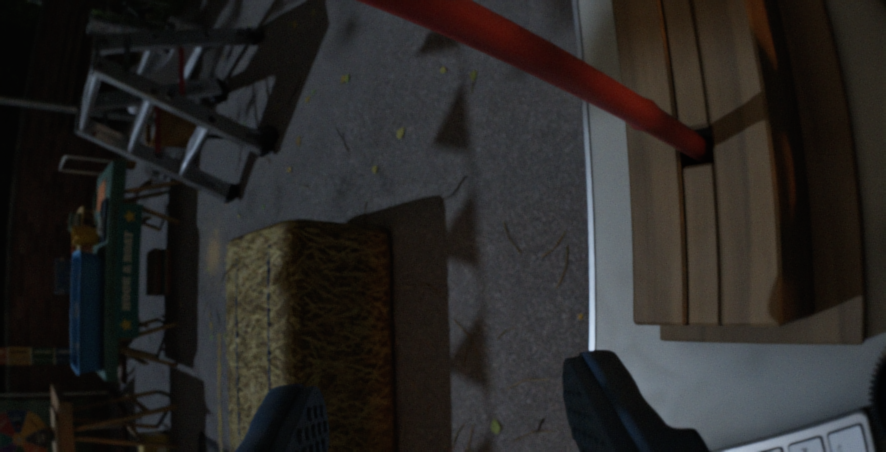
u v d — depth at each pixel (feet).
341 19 6.106
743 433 0.718
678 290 0.536
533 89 3.893
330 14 6.321
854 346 0.598
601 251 0.950
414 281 4.834
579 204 3.552
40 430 9.005
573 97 3.613
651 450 0.233
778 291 0.451
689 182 0.534
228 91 8.877
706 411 0.771
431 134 4.762
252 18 8.344
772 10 0.587
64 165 16.886
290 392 0.359
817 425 0.604
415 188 4.893
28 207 16.040
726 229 0.497
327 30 6.345
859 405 0.581
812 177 0.609
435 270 4.630
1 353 13.425
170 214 11.181
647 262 0.567
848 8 0.597
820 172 0.600
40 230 16.286
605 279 0.940
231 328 5.218
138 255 9.769
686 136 0.482
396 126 5.161
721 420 0.749
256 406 4.681
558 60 0.337
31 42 17.307
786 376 0.675
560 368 3.590
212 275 8.850
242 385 4.961
